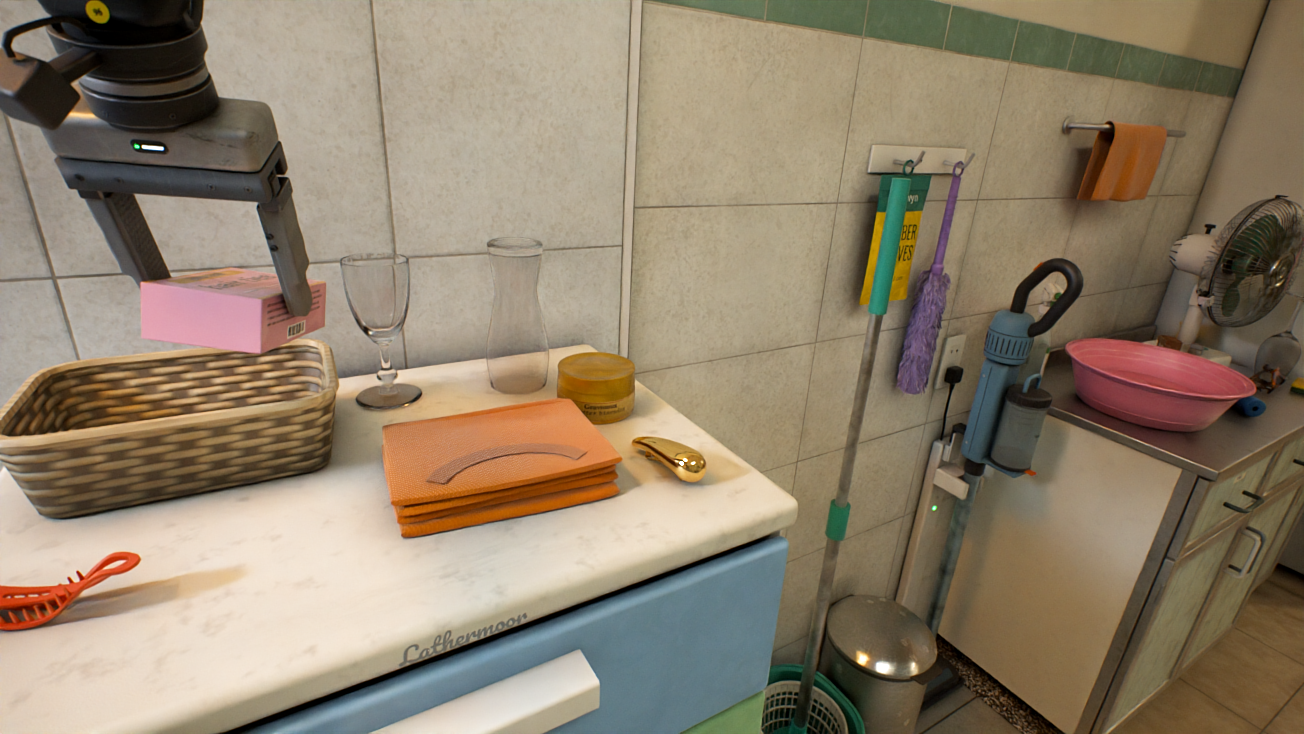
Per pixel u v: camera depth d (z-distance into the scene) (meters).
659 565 0.486
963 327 1.414
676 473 0.557
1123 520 1.338
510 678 0.438
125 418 0.578
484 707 0.416
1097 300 1.705
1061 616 1.482
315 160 0.664
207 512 0.489
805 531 1.366
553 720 0.428
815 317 1.153
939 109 1.137
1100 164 1.395
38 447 0.434
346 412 0.656
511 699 0.423
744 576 0.540
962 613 1.714
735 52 0.885
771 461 1.227
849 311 1.196
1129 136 1.352
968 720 1.617
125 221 0.419
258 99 0.622
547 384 0.752
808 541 1.385
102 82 0.341
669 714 0.552
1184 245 1.633
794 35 0.926
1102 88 1.379
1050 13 1.209
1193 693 1.739
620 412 0.668
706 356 1.049
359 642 0.382
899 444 1.441
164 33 0.343
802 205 1.045
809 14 0.927
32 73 0.290
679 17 0.825
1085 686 1.457
